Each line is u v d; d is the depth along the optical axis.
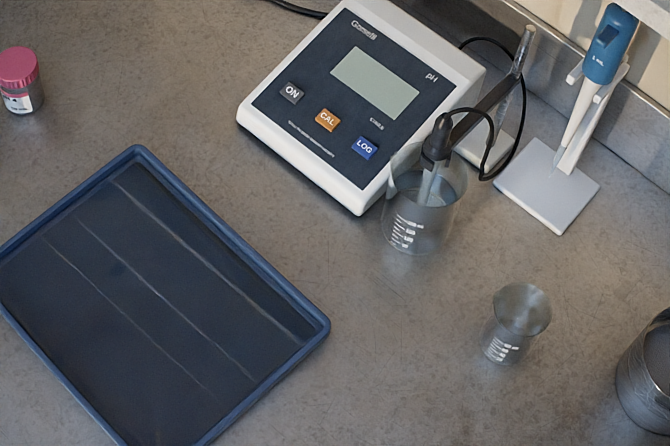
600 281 0.959
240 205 0.975
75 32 1.072
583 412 0.889
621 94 0.970
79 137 1.003
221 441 0.855
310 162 0.971
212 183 0.985
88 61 1.053
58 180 0.975
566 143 0.922
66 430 0.848
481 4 1.031
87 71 1.046
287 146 0.980
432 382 0.896
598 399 0.896
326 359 0.901
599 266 0.968
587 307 0.944
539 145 1.026
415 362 0.905
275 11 1.104
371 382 0.892
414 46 1.002
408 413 0.880
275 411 0.872
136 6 1.096
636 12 0.555
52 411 0.856
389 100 0.983
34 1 1.093
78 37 1.069
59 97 1.026
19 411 0.853
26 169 0.979
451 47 1.004
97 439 0.846
